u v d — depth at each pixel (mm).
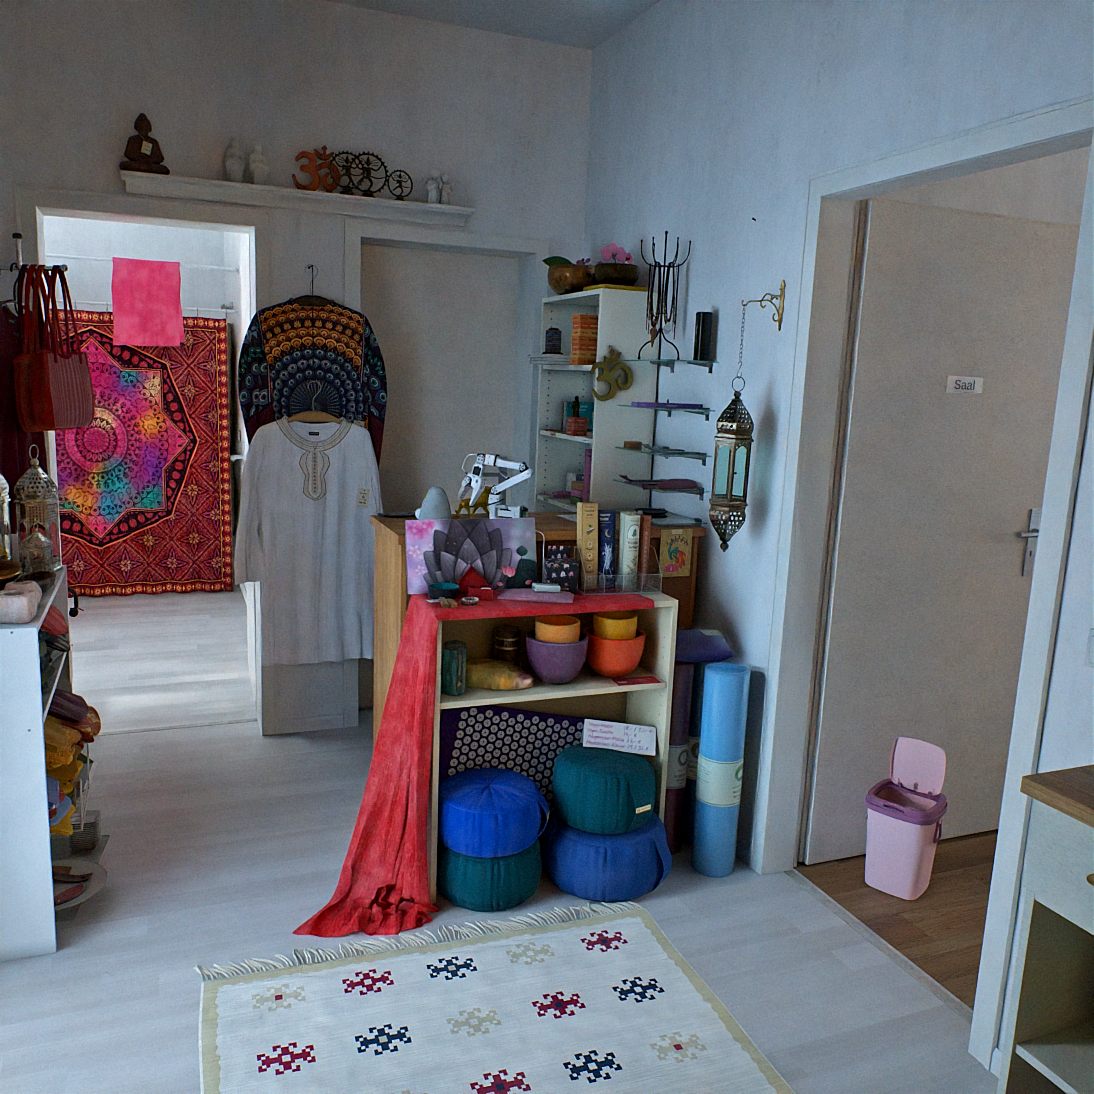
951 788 3271
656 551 3216
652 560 3057
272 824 3232
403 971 2457
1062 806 1513
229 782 3546
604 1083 2092
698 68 3244
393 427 4204
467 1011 2312
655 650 3025
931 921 2796
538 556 3054
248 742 3932
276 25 3552
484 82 3876
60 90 3334
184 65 3463
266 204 3631
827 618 2952
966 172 2295
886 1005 2404
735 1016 2339
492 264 4237
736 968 2533
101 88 3379
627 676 3002
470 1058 2153
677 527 3227
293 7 3562
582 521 2962
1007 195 4993
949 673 3168
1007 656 3256
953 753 3244
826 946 2650
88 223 7079
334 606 3904
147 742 3890
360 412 3876
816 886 2969
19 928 2438
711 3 3157
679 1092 2074
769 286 2906
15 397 3046
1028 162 5005
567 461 4104
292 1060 2124
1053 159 5065
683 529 3217
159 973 2416
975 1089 2124
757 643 3023
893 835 2896
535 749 3087
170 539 6369
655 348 3530
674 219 3426
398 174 3816
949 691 3183
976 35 2148
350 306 3825
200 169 3545
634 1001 2375
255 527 3726
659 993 2409
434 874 2770
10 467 3106
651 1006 2358
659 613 2993
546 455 4061
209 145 3541
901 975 2531
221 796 3427
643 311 3485
